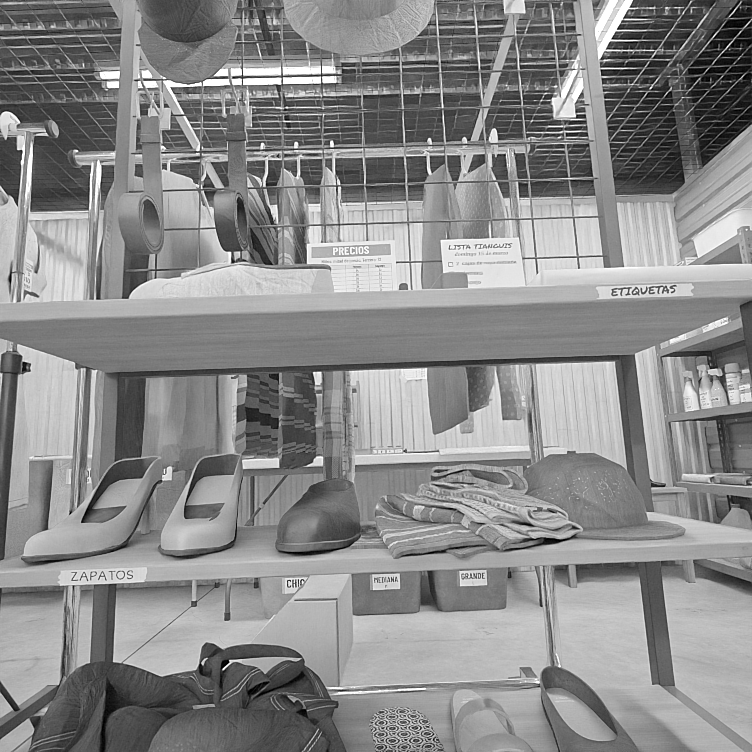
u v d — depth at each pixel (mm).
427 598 2561
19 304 536
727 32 3293
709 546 509
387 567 503
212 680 625
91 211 1232
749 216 2427
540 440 1152
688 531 584
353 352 749
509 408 928
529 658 1762
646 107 3678
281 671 659
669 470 3162
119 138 901
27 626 2346
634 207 3445
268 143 3599
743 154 2801
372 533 629
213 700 602
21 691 1651
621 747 556
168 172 1039
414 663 1757
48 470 2783
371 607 2320
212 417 1259
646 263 3371
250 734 530
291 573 501
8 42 3074
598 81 930
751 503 2840
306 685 699
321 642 1617
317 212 3401
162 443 944
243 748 519
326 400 907
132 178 907
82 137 3591
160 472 746
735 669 1614
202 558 530
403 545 506
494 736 565
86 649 2016
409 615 2295
